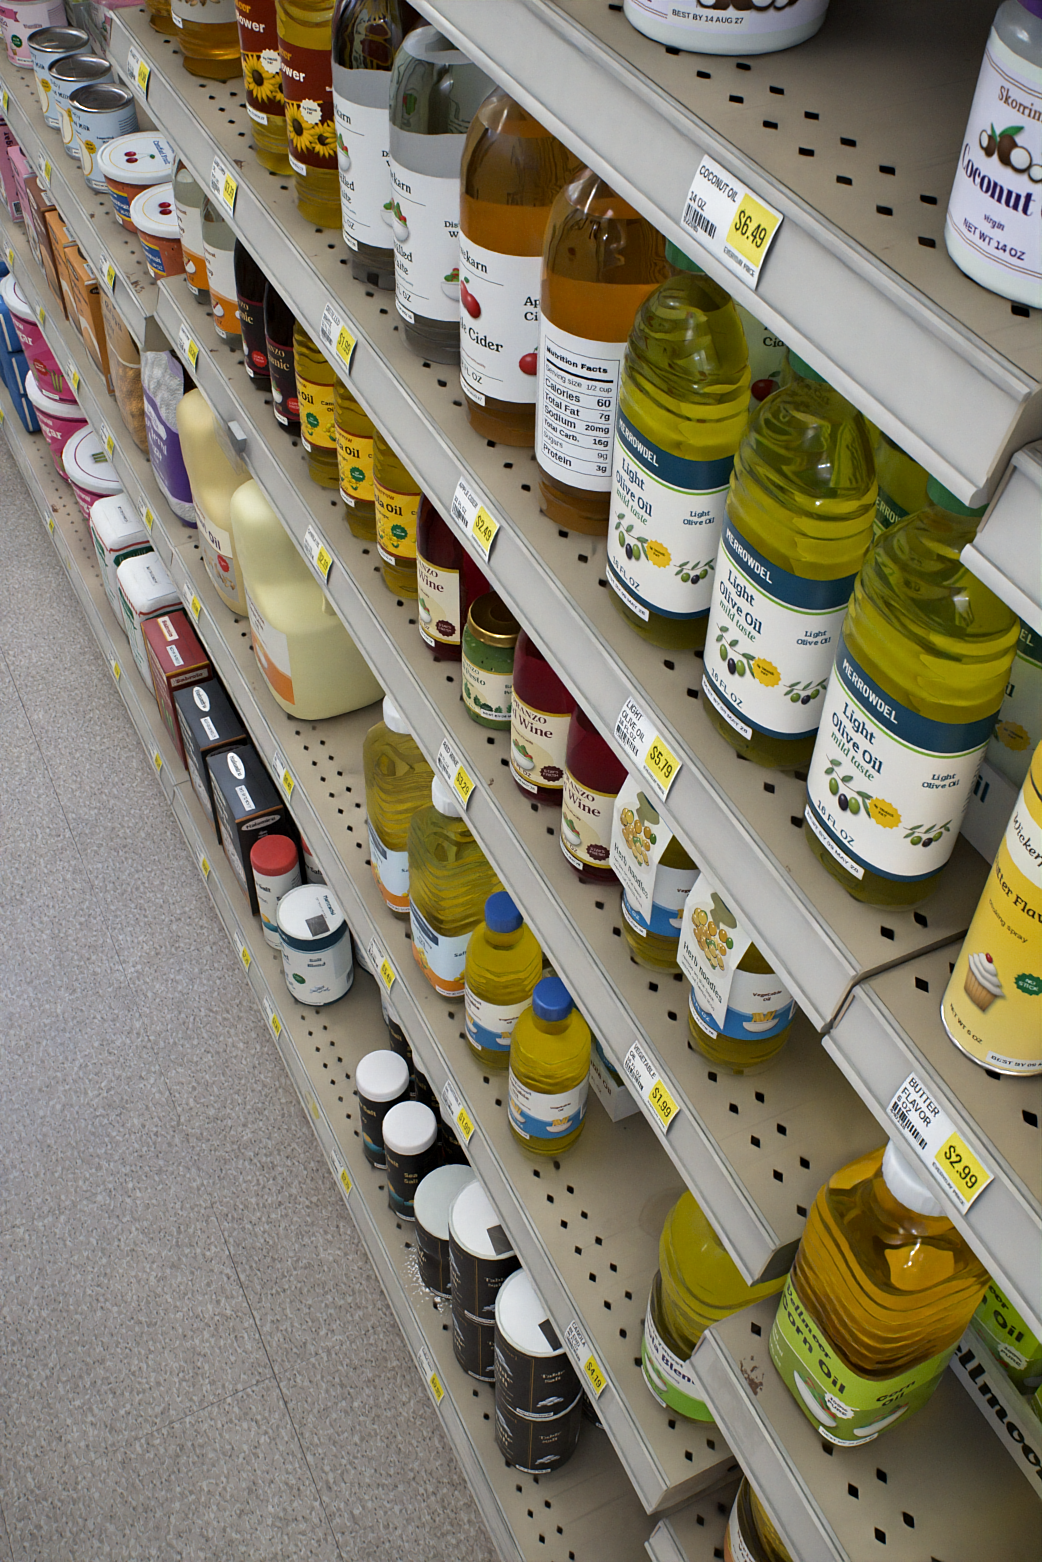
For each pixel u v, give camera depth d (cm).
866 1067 69.8
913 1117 67.3
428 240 96.9
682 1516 117.1
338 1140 177.1
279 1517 163.3
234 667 172.8
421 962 141.7
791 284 56.1
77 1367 173.8
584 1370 121.2
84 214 181.6
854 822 69.2
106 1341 175.9
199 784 205.5
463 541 96.3
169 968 211.7
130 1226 185.5
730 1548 110.7
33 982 209.8
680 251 69.5
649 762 81.5
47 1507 163.7
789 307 56.3
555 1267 124.2
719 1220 93.7
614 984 101.5
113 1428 169.3
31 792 233.9
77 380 215.1
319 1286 180.6
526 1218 127.2
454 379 102.4
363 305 108.7
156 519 191.9
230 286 148.9
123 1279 180.9
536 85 69.1
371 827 143.5
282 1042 188.9
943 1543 84.3
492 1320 147.0
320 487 138.8
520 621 91.3
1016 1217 63.1
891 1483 86.4
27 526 278.7
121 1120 195.3
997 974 62.6
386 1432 169.3
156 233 164.2
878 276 52.0
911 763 64.5
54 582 268.1
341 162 105.1
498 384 93.7
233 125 128.0
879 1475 90.1
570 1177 129.7
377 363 104.0
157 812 231.4
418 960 142.4
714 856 77.7
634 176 63.5
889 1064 68.5
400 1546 161.5
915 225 54.2
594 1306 122.0
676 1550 115.6
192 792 214.1
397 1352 175.4
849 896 77.0
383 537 124.7
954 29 66.1
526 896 110.0
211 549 174.8
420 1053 141.8
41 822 229.7
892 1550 84.0
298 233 115.7
